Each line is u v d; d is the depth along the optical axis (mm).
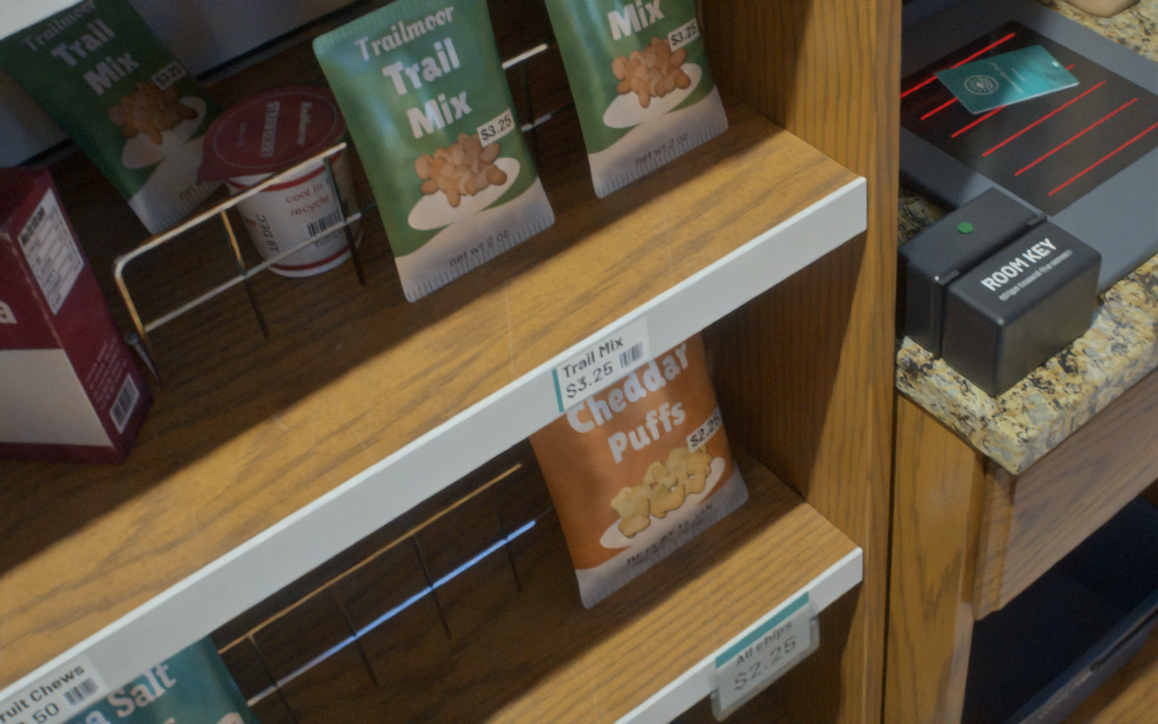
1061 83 971
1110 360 798
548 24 835
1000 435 771
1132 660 1566
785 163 723
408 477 605
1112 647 1452
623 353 654
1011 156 917
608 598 902
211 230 719
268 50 842
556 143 749
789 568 909
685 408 858
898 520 920
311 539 586
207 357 651
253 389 634
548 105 775
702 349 866
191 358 652
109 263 707
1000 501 836
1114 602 1609
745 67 746
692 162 729
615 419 830
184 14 785
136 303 683
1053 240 786
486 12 638
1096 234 859
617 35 675
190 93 742
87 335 573
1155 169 900
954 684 986
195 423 621
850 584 926
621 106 693
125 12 733
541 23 836
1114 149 916
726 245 681
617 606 898
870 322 774
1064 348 808
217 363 648
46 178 538
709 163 727
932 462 850
